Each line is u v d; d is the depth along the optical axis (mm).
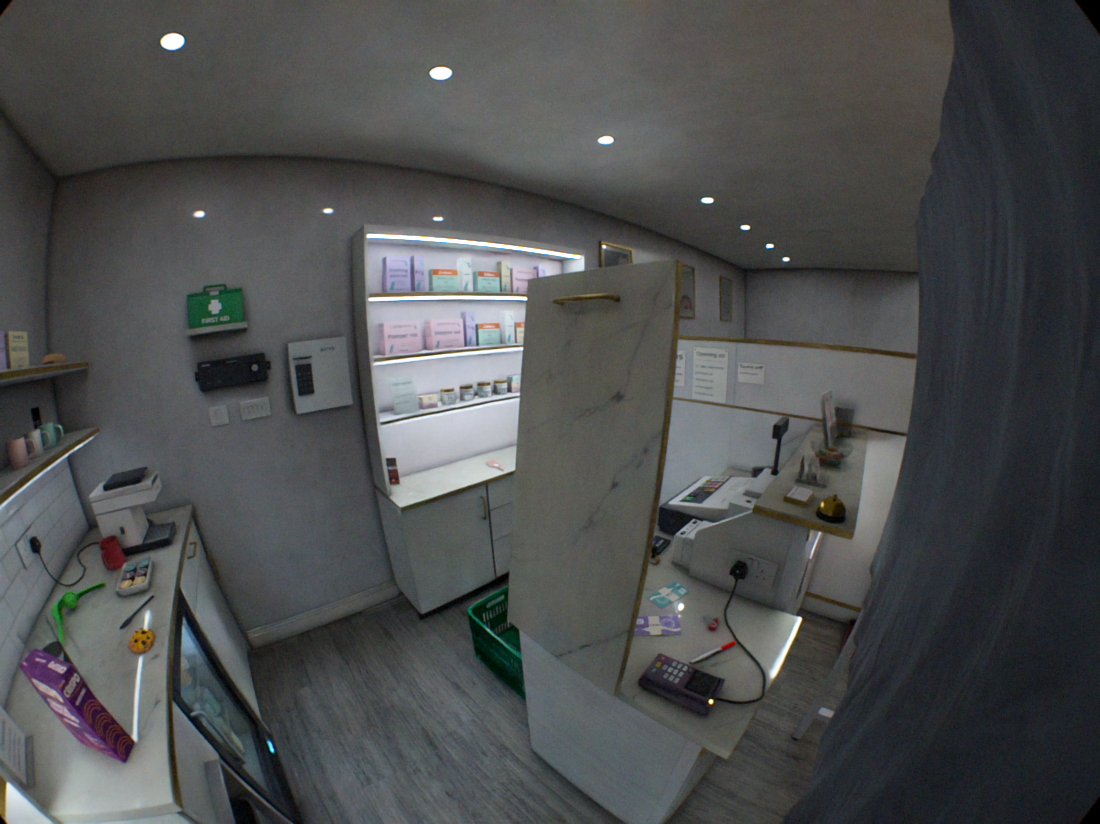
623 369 661
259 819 437
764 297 5126
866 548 1442
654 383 617
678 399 2171
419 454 2088
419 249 1885
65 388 784
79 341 813
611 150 1671
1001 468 157
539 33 791
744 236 3267
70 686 183
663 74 979
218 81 638
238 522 1439
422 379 2035
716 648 800
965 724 80
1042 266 94
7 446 355
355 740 1096
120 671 389
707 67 895
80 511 830
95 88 312
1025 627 69
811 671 1294
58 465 717
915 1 253
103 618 503
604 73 1007
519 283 2217
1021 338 134
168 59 423
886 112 807
